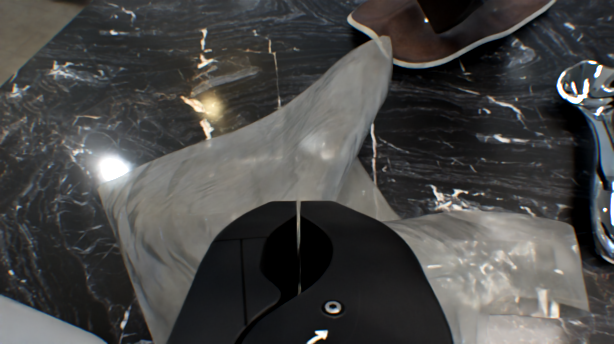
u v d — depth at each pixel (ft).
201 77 1.514
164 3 1.793
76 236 1.229
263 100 1.410
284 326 0.293
